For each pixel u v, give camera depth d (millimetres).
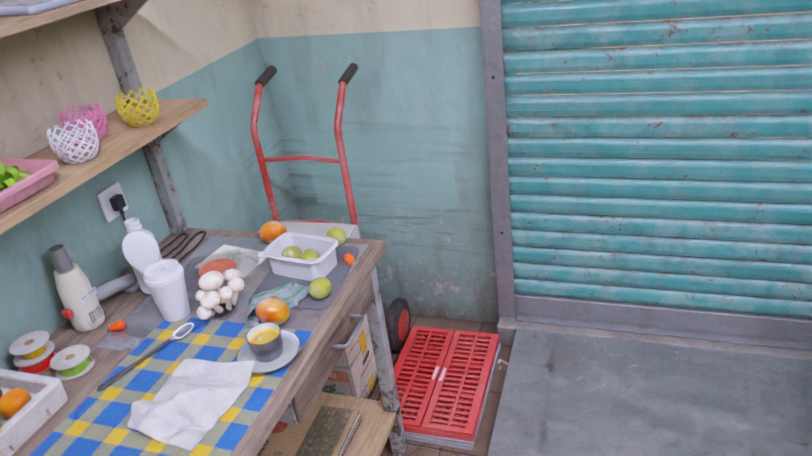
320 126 2530
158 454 1215
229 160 2286
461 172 2436
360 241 1819
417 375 2425
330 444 1951
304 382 1457
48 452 1256
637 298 2408
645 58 1977
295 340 1449
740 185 2085
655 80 2000
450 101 2306
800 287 2192
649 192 2187
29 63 1518
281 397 1309
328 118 2500
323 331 1481
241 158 2355
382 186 2580
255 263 1784
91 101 1695
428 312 2837
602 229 2311
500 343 2574
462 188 2469
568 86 2093
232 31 2265
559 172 2253
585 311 2504
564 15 1988
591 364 2345
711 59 1921
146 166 1897
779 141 1983
